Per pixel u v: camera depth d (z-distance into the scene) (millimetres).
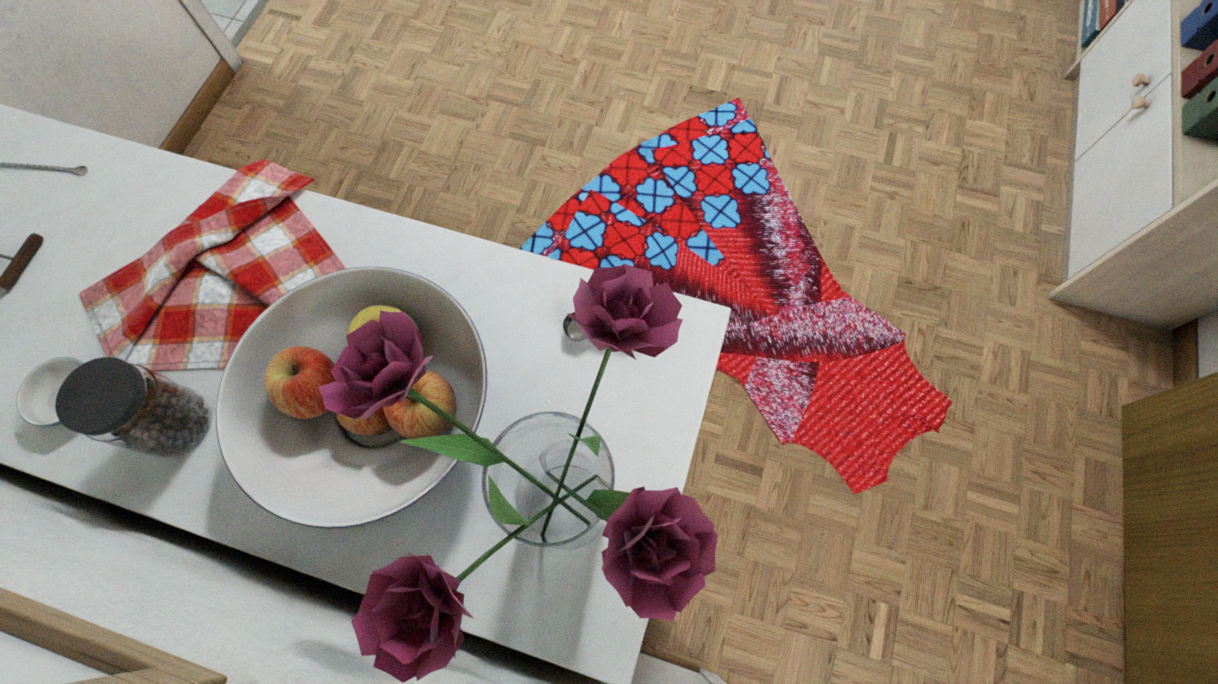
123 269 851
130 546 646
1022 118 1966
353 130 1986
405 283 751
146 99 1811
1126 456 1560
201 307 819
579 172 1916
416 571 383
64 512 709
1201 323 1628
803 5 2152
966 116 1972
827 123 1970
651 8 2157
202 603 515
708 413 1637
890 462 1583
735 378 1670
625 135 1964
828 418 1625
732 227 1833
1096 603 1460
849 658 1425
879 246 1809
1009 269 1776
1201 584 1272
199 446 764
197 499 741
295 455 720
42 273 854
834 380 1662
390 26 2144
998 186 1877
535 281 839
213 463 756
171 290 830
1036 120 1963
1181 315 1633
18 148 931
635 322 426
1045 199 1858
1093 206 1654
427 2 2182
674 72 2053
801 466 1584
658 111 1996
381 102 2025
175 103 1905
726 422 1627
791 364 1678
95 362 667
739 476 1577
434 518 729
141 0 1717
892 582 1482
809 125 1968
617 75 2052
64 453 763
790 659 1426
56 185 906
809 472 1578
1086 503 1541
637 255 1803
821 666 1420
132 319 811
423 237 866
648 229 1834
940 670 1414
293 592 699
